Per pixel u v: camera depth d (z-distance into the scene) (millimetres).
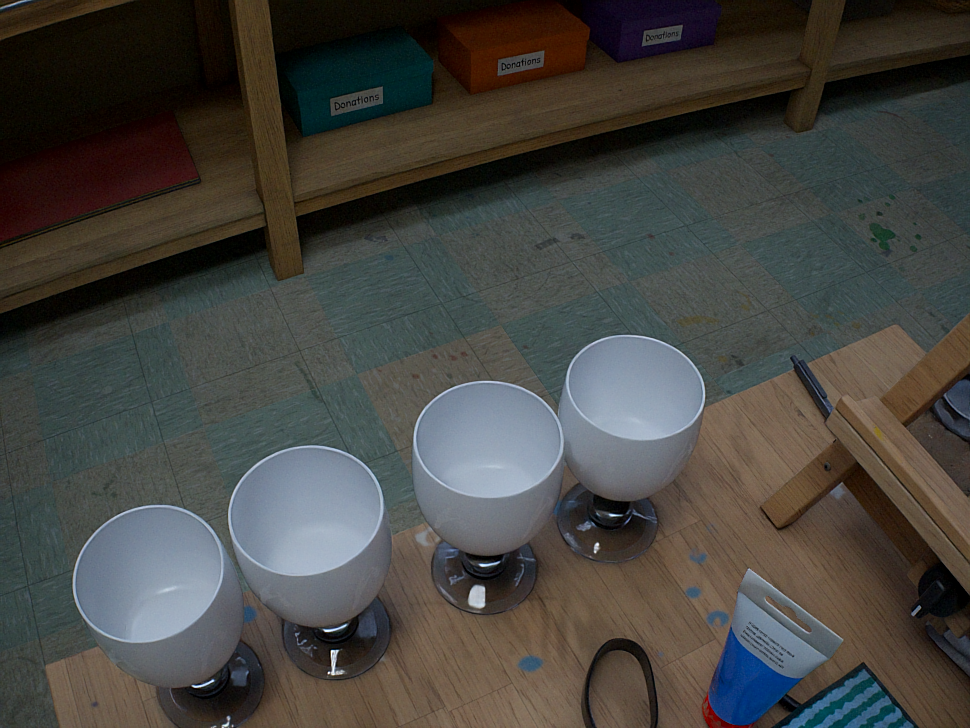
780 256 2014
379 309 1846
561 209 2089
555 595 607
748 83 2160
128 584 497
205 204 1744
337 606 473
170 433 1609
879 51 2344
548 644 582
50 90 1918
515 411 558
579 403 600
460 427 568
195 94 2031
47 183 1766
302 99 1839
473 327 1821
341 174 1820
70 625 1334
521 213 2073
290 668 561
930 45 2411
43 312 1808
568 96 2057
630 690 561
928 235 2105
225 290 1869
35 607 1349
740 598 475
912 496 483
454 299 1873
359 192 1851
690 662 576
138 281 1880
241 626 475
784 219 2108
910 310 1915
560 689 561
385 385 1710
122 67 1978
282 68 1890
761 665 475
